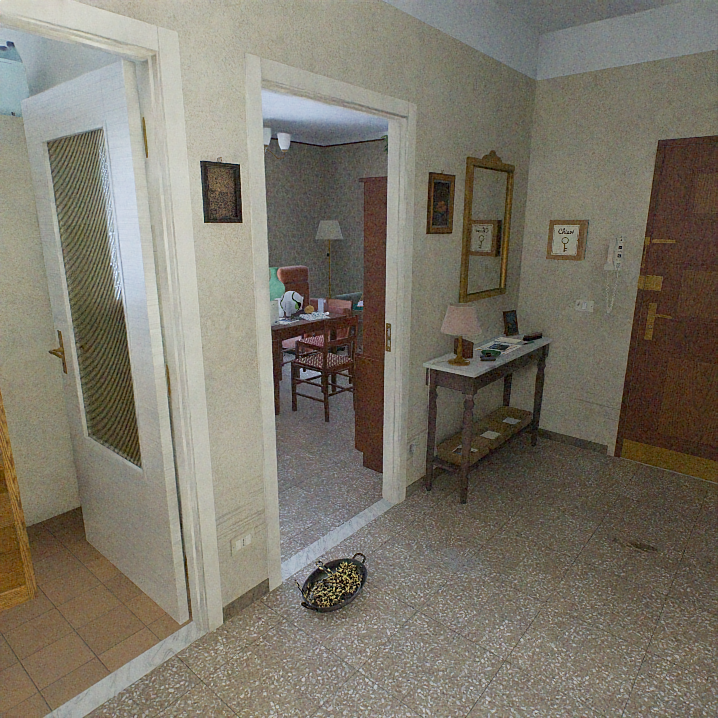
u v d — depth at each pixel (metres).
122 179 1.716
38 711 1.745
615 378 3.551
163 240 1.695
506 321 3.669
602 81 3.256
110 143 1.722
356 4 2.131
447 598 2.276
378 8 2.233
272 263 7.551
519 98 3.368
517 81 3.308
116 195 1.764
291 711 1.749
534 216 3.696
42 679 1.867
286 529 2.783
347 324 4.217
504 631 2.093
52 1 1.314
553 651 1.996
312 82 2.007
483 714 1.740
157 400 1.863
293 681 1.863
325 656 1.971
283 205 7.526
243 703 1.777
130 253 1.778
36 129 2.086
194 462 1.885
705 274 3.099
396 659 1.958
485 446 3.169
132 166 1.659
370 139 7.358
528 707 1.765
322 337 5.280
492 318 3.608
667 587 2.347
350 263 8.050
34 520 2.557
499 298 3.641
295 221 7.754
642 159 3.198
